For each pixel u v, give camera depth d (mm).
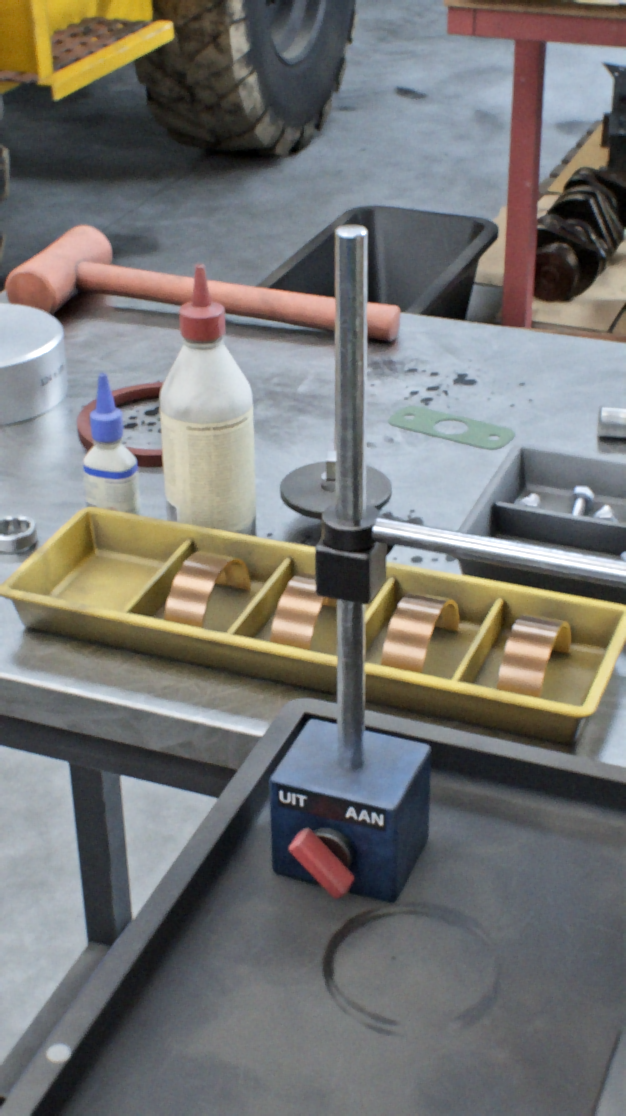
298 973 719
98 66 3636
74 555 1075
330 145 4917
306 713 846
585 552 1089
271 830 760
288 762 755
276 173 4697
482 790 822
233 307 1419
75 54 3688
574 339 1395
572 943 732
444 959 725
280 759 824
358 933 739
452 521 1133
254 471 1098
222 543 1061
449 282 3152
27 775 2371
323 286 3362
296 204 4468
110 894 1821
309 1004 703
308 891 763
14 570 1085
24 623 1021
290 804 747
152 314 1453
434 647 996
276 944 734
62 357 1298
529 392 1307
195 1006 703
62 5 3889
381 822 732
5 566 1089
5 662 994
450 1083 666
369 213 3513
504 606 1004
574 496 1129
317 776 746
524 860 779
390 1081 667
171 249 4186
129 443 1240
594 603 985
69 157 4849
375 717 839
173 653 988
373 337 1388
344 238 628
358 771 748
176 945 732
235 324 1431
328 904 755
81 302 1479
